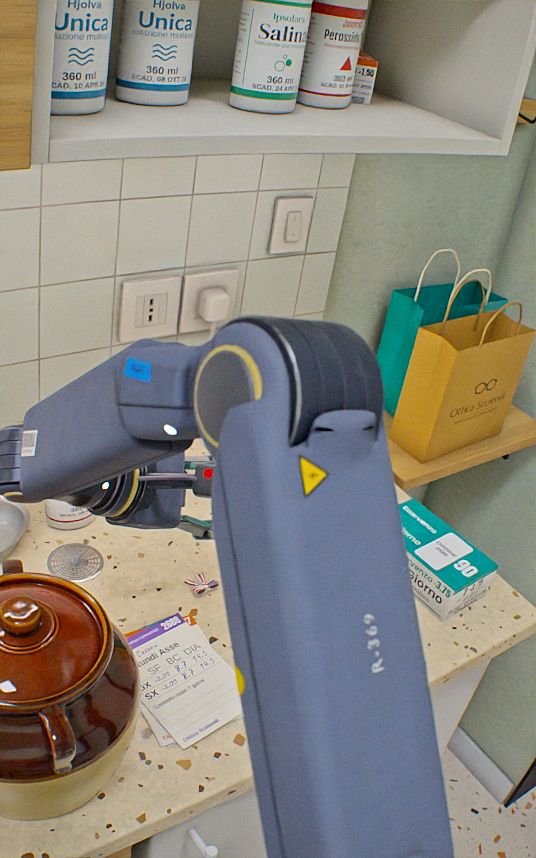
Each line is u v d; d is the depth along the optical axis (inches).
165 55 26.93
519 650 62.16
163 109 27.78
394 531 13.94
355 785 12.16
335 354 13.48
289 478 12.62
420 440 47.66
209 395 13.63
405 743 13.07
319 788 11.96
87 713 24.26
